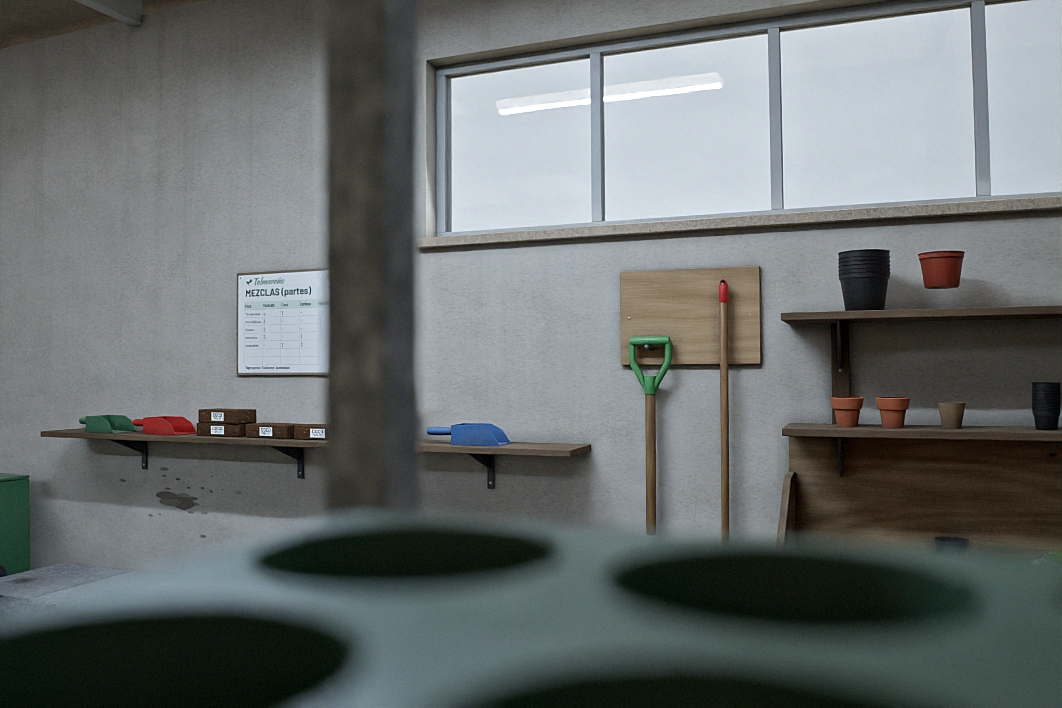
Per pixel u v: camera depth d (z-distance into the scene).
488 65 3.025
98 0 3.333
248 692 0.191
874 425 2.413
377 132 0.396
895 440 2.420
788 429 2.331
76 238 3.663
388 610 0.190
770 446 2.573
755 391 2.593
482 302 2.936
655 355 2.691
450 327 2.980
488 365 2.924
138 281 3.523
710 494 2.638
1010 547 2.305
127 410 3.535
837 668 0.151
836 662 0.154
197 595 0.202
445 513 2.976
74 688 0.185
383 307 0.394
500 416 2.904
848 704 0.144
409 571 0.294
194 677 0.194
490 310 2.924
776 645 0.164
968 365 2.375
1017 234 2.334
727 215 2.706
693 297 2.649
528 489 2.862
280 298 3.237
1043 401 2.165
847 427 2.345
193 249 3.416
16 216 3.810
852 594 0.244
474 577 0.291
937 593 0.221
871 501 2.441
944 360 2.398
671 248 2.695
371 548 0.292
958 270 2.248
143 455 3.487
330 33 0.406
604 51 2.867
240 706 0.191
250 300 3.290
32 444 3.747
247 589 0.208
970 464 2.347
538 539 0.275
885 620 0.235
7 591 3.073
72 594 0.202
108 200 3.596
